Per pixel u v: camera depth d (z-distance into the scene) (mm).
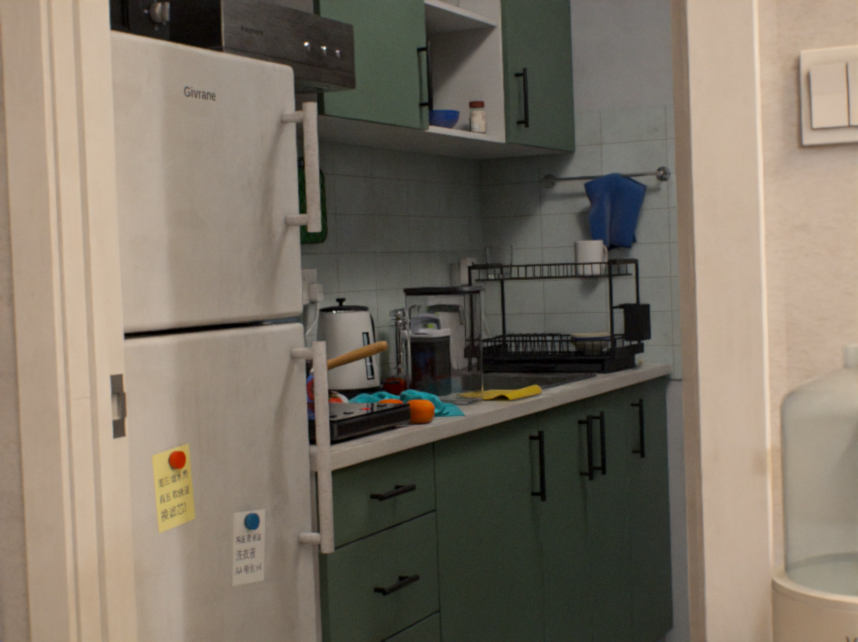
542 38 4016
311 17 2705
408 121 3274
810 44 1288
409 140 3615
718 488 1334
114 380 1773
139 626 1938
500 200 4368
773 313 1316
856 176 1275
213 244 2108
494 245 4385
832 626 992
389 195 3861
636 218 4105
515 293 4361
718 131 1317
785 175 1304
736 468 1325
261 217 2224
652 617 3982
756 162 1303
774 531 1325
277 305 2261
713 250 1325
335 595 2437
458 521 2875
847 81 1267
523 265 3934
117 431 1776
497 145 3874
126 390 1922
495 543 3036
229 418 2137
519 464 3159
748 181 1307
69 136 1707
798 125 1297
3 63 1707
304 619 2316
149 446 1964
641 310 3865
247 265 2187
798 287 1304
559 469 3372
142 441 1951
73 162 1713
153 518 1969
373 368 3309
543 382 3808
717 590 1340
